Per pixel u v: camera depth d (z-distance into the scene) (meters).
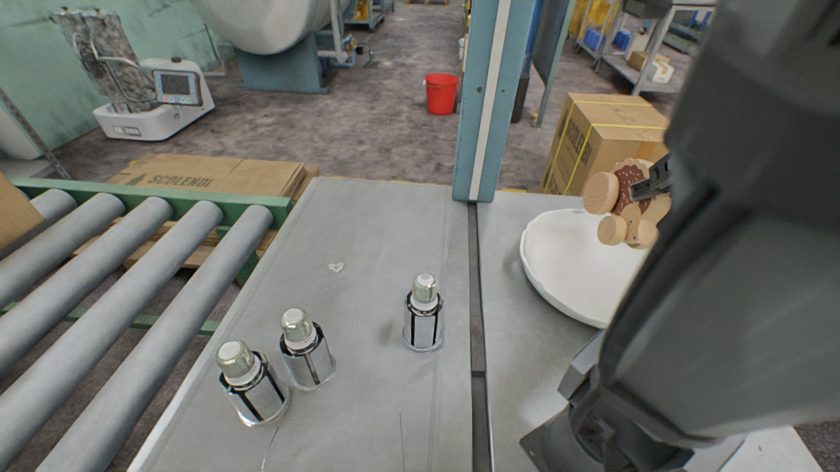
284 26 2.478
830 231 0.050
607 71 3.879
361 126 2.563
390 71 3.652
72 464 0.315
